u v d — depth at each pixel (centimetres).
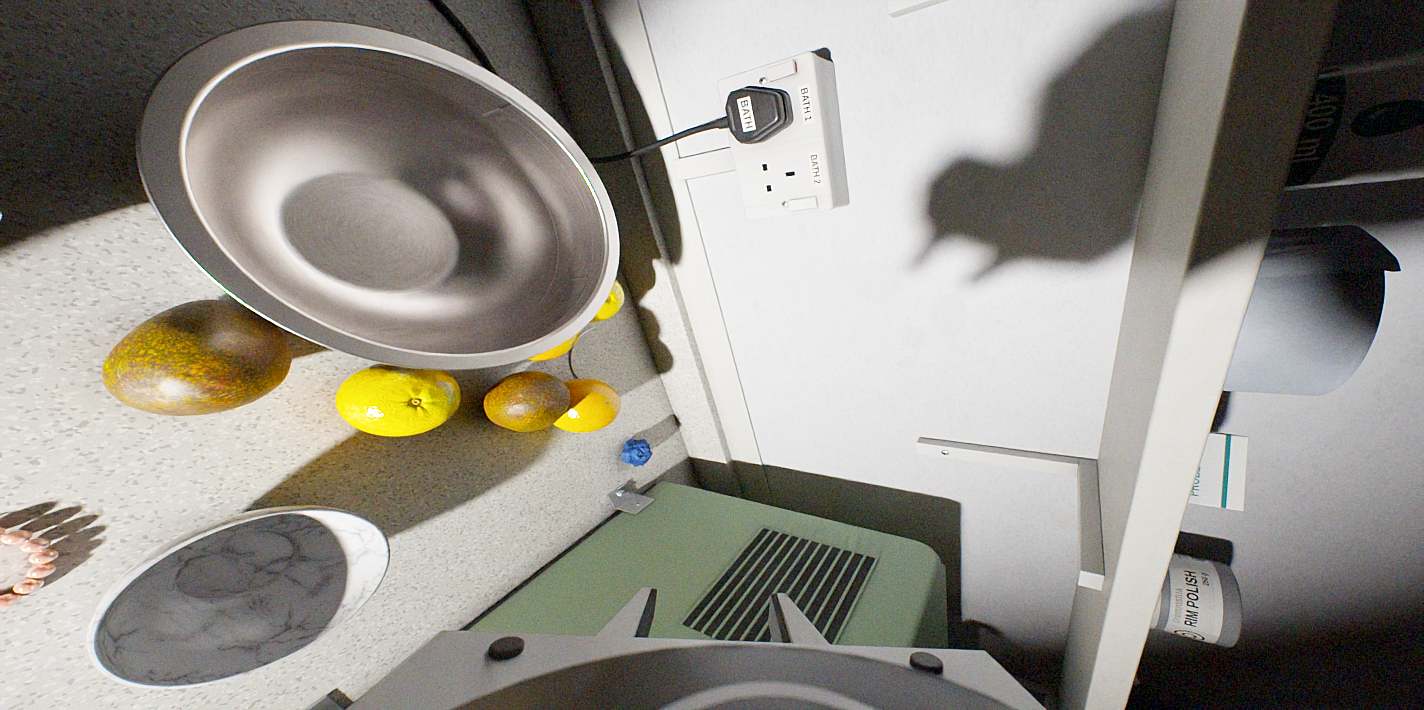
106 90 27.3
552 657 8.8
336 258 36.5
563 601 47.9
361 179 37.3
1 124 24.7
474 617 48.0
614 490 62.0
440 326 40.1
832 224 45.8
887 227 43.4
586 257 43.4
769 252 50.7
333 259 36.3
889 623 40.4
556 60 48.7
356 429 38.5
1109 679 33.4
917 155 39.2
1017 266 39.9
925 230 42.0
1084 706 36.4
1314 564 41.0
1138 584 28.3
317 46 25.2
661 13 43.1
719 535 54.4
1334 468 36.7
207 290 31.2
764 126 37.6
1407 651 41.0
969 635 67.8
